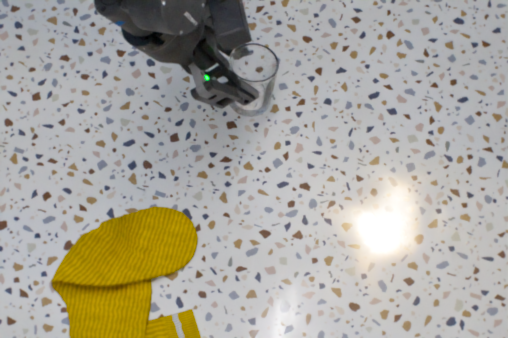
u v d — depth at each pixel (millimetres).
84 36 1452
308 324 1273
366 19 1464
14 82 1421
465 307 1281
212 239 1321
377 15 1467
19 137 1384
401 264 1306
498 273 1301
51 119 1396
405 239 1321
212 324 1273
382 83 1419
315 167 1364
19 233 1324
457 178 1357
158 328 1265
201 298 1287
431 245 1317
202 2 1127
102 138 1383
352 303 1284
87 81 1421
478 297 1287
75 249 1283
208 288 1293
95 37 1452
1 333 1267
